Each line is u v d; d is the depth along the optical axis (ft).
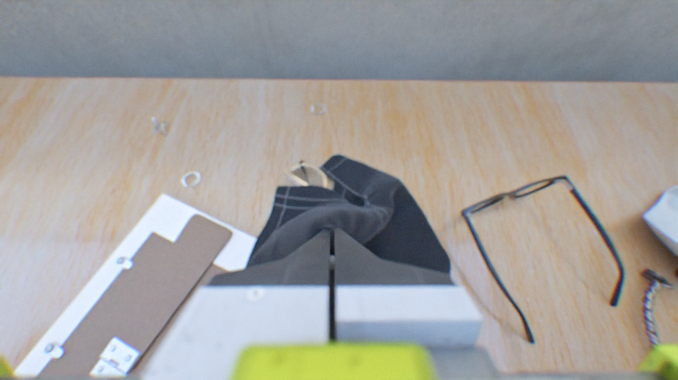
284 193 0.999
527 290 0.905
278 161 1.118
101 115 1.209
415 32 1.326
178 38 1.351
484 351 0.220
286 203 0.993
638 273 0.939
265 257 0.683
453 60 1.474
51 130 1.165
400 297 0.232
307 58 1.460
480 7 1.218
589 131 1.231
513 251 0.965
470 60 1.474
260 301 0.226
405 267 0.289
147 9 1.221
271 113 1.237
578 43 1.383
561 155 1.165
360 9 1.224
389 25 1.293
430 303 0.226
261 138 1.170
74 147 1.127
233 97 1.277
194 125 1.195
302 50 1.415
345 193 1.001
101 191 1.037
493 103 1.298
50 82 1.295
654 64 1.502
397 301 0.228
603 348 0.831
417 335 0.218
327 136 1.184
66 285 0.879
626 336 0.848
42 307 0.848
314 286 0.255
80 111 1.217
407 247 0.871
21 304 0.851
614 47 1.404
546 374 0.220
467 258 0.950
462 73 1.555
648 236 1.003
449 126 1.226
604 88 1.363
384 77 1.579
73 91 1.272
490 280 0.917
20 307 0.847
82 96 1.259
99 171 1.077
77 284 0.882
